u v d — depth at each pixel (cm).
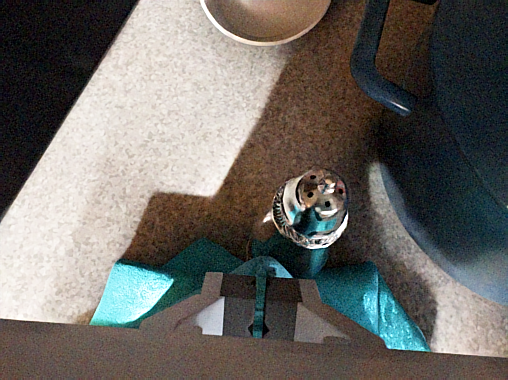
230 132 31.7
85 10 33.8
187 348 7.8
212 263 27.3
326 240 19.5
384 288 27.6
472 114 21.0
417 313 28.1
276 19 34.9
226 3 35.1
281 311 11.7
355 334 10.0
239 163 30.9
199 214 29.4
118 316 26.1
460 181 21.6
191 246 27.7
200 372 7.2
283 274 16.7
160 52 33.7
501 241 21.5
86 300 27.1
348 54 34.8
